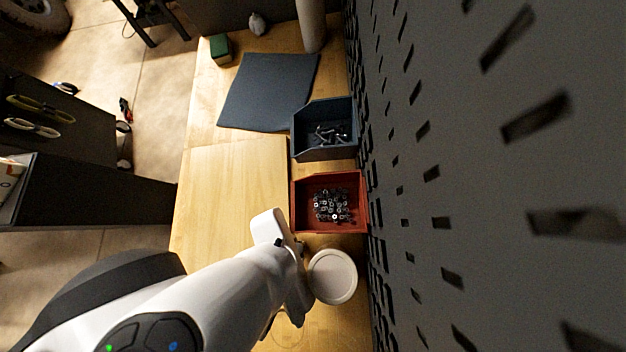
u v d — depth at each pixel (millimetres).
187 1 537
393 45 133
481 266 63
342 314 383
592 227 88
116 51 2155
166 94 1885
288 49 570
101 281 154
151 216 1204
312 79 525
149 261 181
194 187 486
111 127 1602
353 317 379
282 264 219
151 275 175
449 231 80
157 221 1239
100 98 2007
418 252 114
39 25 2122
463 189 69
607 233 84
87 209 901
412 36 102
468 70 63
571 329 99
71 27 2395
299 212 371
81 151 1339
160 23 1877
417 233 114
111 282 156
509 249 52
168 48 2042
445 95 76
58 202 809
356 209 356
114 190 1017
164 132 1772
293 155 363
